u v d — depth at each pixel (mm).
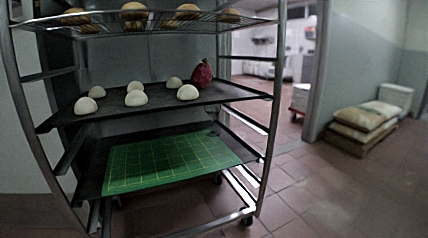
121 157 584
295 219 785
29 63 404
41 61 423
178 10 323
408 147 1314
